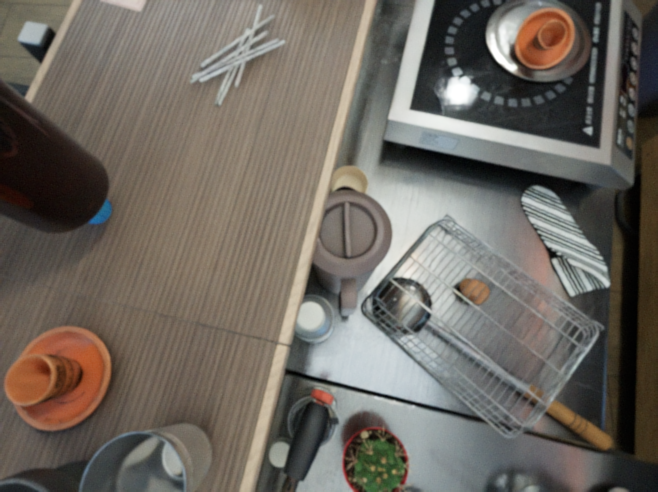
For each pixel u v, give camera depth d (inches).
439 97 28.00
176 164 18.04
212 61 19.52
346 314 25.00
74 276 16.71
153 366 15.67
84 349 15.66
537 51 27.95
